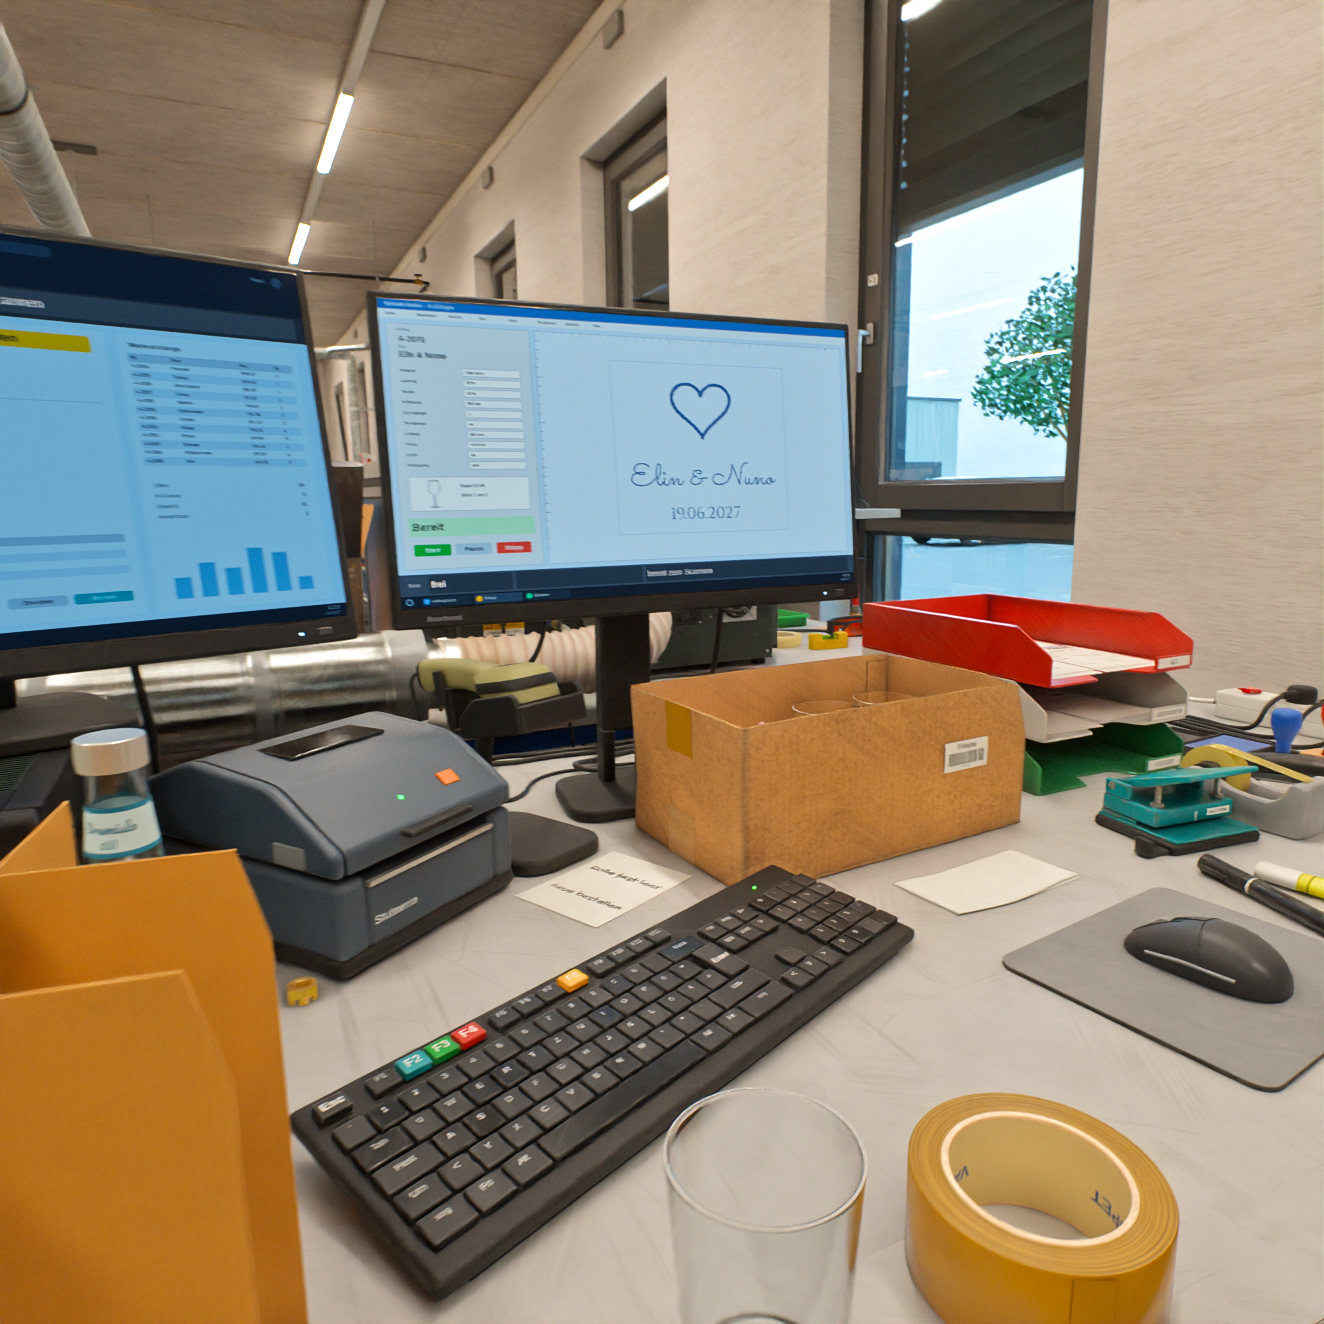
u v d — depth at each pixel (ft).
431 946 2.390
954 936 2.405
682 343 3.260
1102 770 3.766
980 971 2.229
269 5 14.515
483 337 2.979
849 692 3.627
